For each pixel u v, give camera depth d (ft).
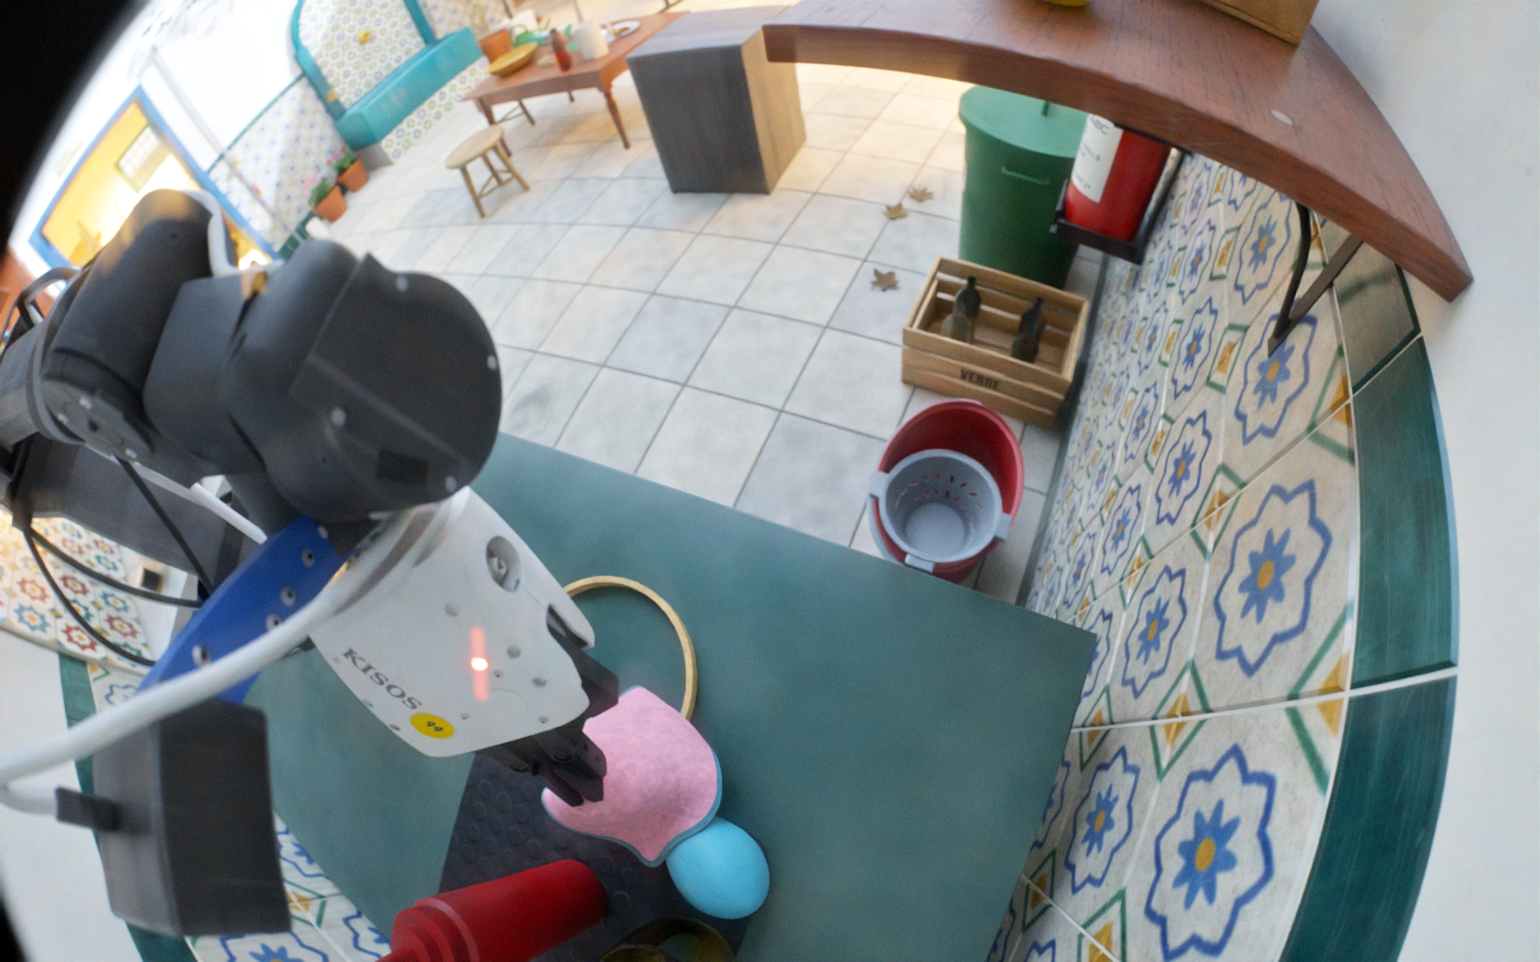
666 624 1.309
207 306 0.176
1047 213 3.761
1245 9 0.552
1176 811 0.882
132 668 0.858
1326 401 0.749
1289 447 0.870
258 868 0.170
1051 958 1.091
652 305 5.044
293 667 1.283
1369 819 0.429
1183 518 1.343
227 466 0.260
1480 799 0.288
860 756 1.219
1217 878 0.671
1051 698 1.244
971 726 1.232
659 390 4.731
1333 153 0.414
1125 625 1.552
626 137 5.843
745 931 1.102
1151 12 0.529
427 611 0.487
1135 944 0.797
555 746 0.737
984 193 3.840
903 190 5.459
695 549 1.360
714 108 4.343
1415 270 0.426
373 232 6.225
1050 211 3.737
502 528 0.583
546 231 5.569
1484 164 0.289
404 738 0.606
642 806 0.955
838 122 5.965
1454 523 0.418
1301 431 0.826
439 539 0.483
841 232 5.253
